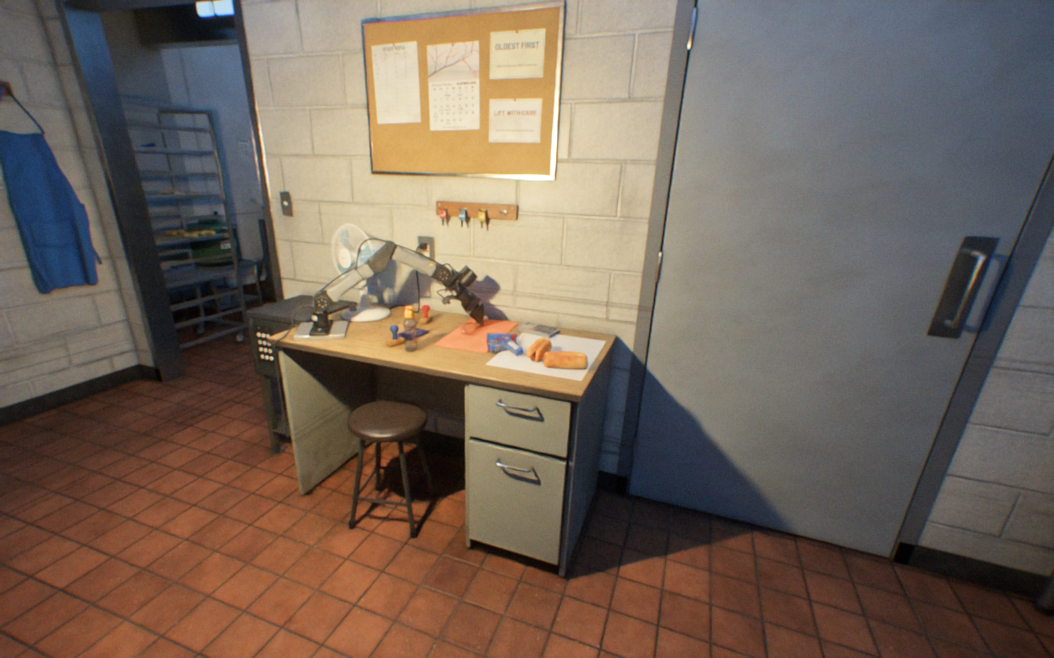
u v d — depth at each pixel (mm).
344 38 2044
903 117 1481
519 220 2019
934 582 1822
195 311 4799
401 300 2362
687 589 1750
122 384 3228
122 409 2913
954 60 1408
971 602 1746
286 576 1763
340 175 2263
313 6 2049
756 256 1739
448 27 1863
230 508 2102
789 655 1525
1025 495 1686
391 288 2361
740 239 1740
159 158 4291
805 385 1816
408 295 2338
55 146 2739
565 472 1602
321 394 2176
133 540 1918
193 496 2172
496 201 2029
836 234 1632
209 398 3071
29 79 2610
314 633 1552
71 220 2805
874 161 1537
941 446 1721
